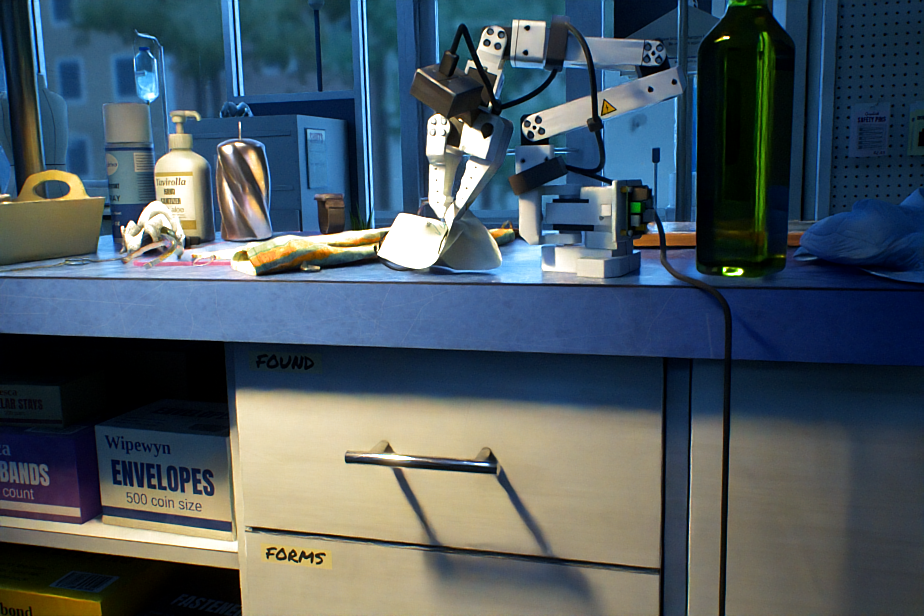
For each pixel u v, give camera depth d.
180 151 1.170
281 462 0.807
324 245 0.828
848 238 0.681
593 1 4.335
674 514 0.731
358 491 0.789
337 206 1.191
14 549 1.103
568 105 0.730
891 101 2.191
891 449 0.656
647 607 0.730
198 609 0.999
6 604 1.000
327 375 0.780
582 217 0.742
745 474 0.690
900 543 0.665
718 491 0.698
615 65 0.762
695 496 0.704
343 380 0.776
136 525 0.936
